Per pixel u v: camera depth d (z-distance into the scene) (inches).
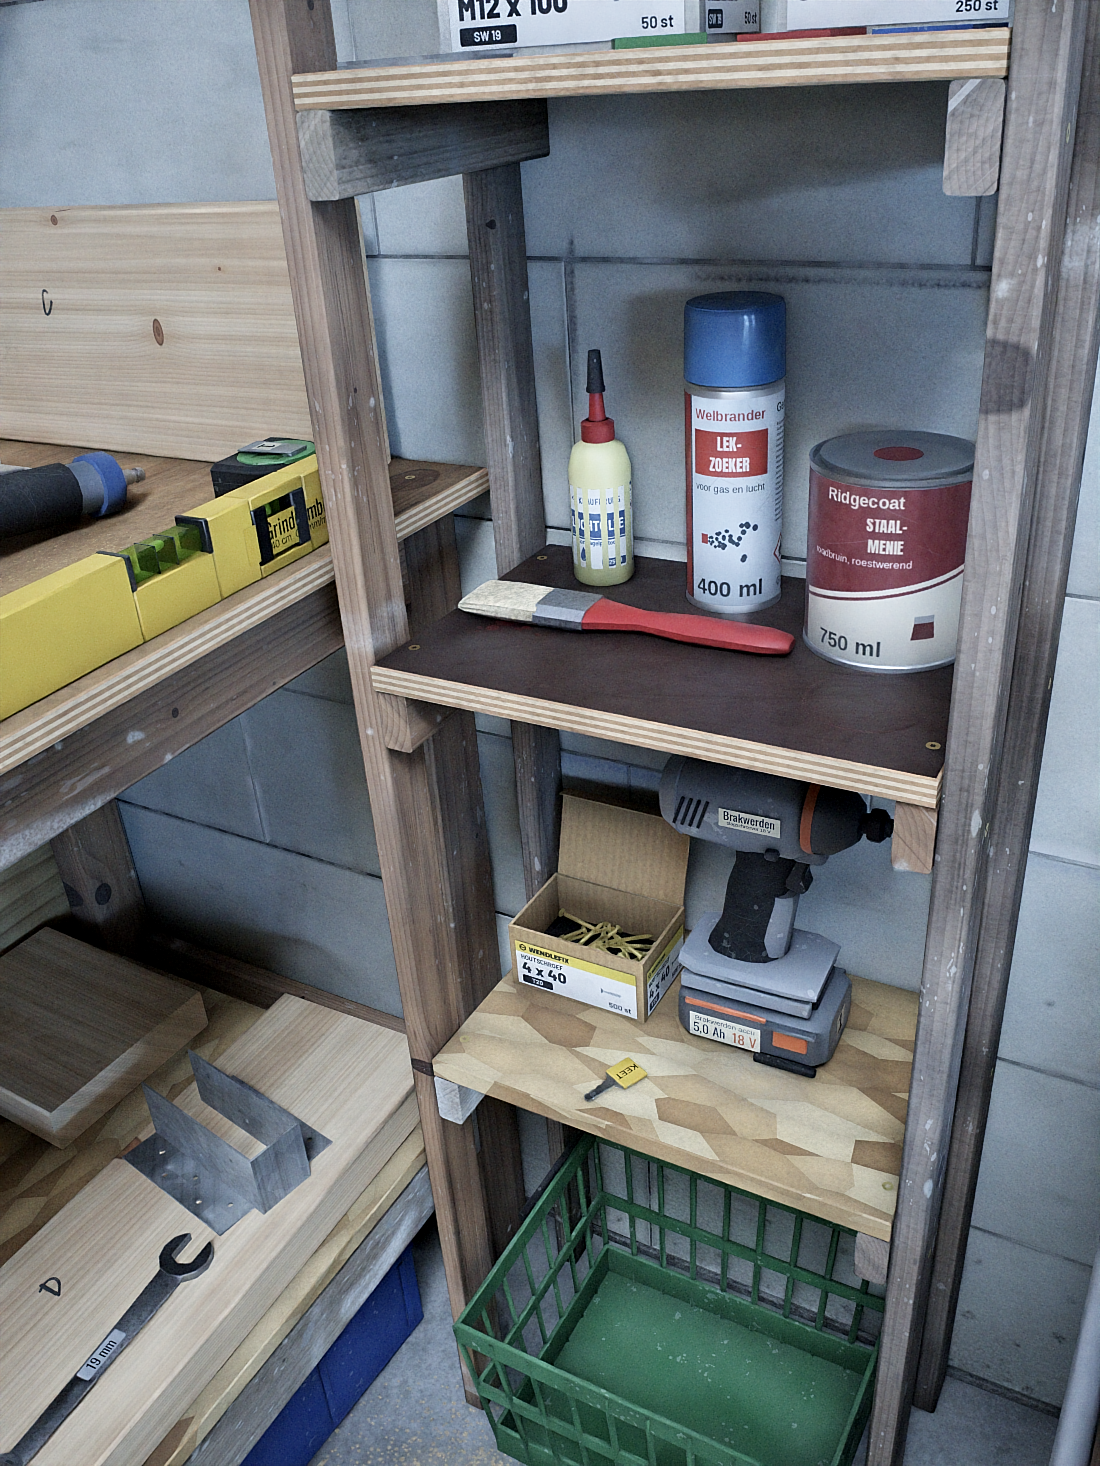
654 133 31.32
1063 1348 43.36
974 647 23.58
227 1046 49.98
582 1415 46.19
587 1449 45.02
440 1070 38.09
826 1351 47.24
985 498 22.21
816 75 20.39
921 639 28.89
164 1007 49.55
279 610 30.62
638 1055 37.61
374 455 30.07
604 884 41.31
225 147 37.80
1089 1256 40.90
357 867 50.37
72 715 25.56
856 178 29.47
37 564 32.80
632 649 31.34
